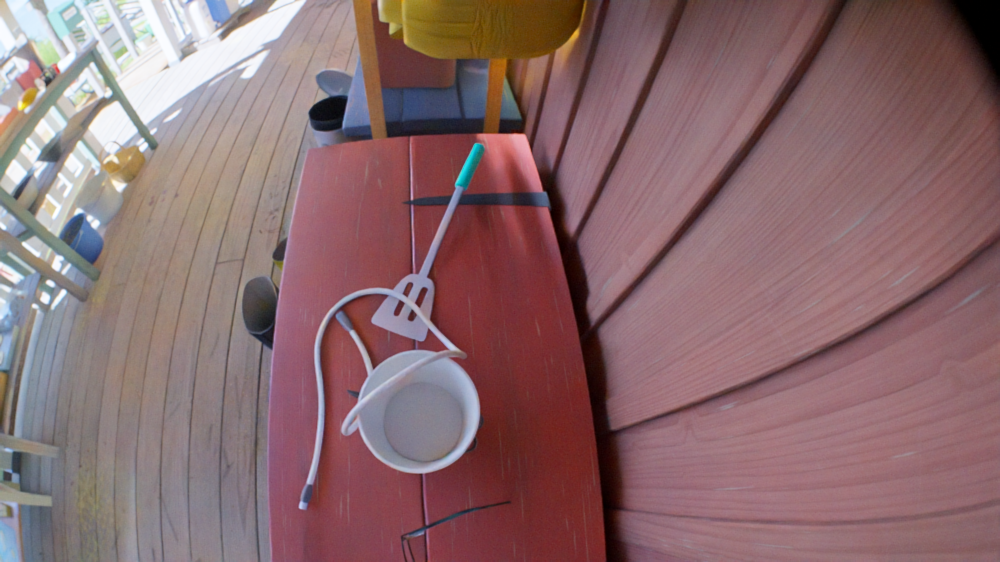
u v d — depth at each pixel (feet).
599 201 1.420
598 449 1.622
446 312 1.540
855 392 0.355
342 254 1.640
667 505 1.018
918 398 0.203
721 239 0.731
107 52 5.323
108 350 3.157
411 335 1.500
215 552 2.528
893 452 0.248
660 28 0.652
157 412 2.936
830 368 0.422
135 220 3.815
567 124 1.532
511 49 1.160
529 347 1.489
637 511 1.190
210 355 3.137
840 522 0.338
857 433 0.342
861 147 0.249
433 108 2.168
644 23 0.709
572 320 1.529
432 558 1.219
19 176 5.249
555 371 1.454
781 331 0.532
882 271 0.260
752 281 0.641
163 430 2.880
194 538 2.555
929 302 0.175
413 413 1.362
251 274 3.428
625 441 1.352
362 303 1.555
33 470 2.581
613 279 1.323
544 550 1.222
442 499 1.293
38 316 3.354
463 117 2.097
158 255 3.571
